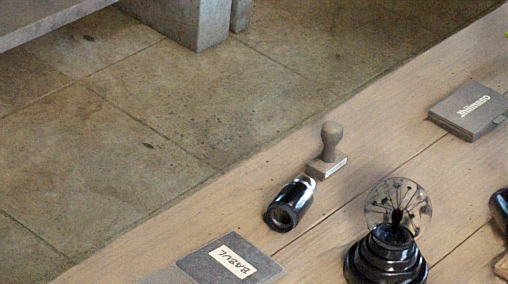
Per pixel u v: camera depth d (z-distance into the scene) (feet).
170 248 4.837
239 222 5.000
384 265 4.681
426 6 11.681
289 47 10.868
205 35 10.599
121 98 10.012
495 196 5.130
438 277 4.857
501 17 6.521
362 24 11.304
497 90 5.960
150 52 10.587
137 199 9.032
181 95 10.128
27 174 9.133
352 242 4.972
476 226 5.129
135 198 9.039
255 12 11.281
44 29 9.137
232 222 4.996
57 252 8.510
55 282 4.625
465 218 5.163
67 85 10.090
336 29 11.189
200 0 10.344
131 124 9.747
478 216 5.182
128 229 8.762
